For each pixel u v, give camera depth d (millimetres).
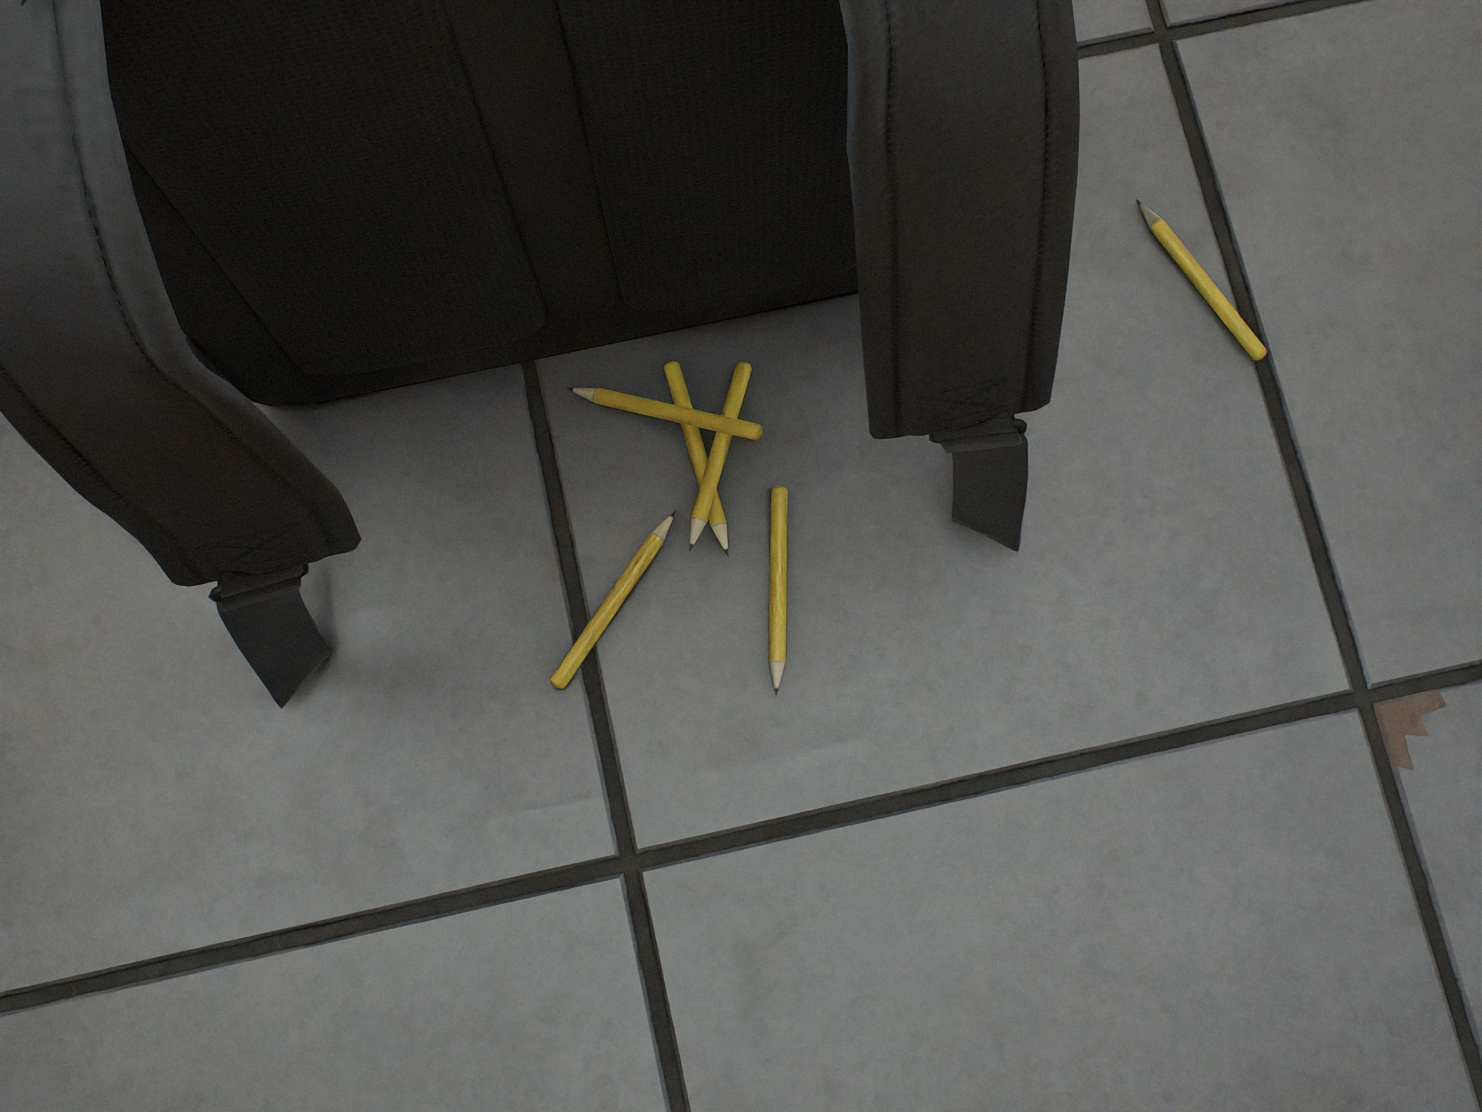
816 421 803
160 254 630
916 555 788
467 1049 739
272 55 510
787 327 813
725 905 753
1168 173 831
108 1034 741
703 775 766
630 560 788
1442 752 767
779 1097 734
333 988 745
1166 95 840
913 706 772
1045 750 768
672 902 753
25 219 377
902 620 781
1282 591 784
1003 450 722
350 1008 743
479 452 800
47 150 367
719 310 796
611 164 627
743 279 746
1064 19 466
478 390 806
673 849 761
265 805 763
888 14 421
